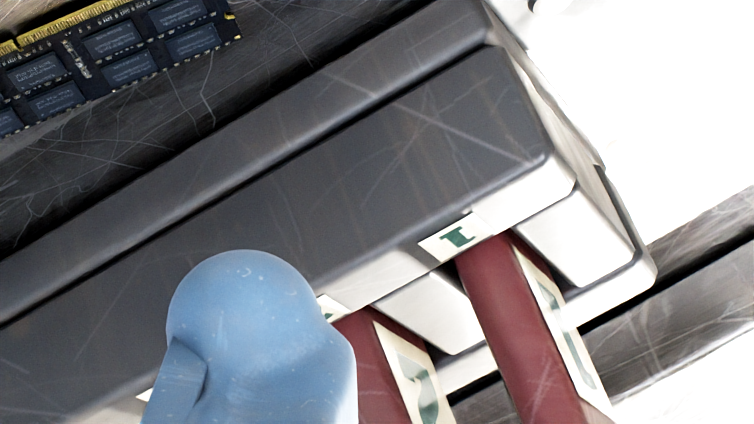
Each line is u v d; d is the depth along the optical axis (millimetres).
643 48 379
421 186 315
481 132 312
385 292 332
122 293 346
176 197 347
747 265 506
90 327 348
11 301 363
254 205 335
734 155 451
